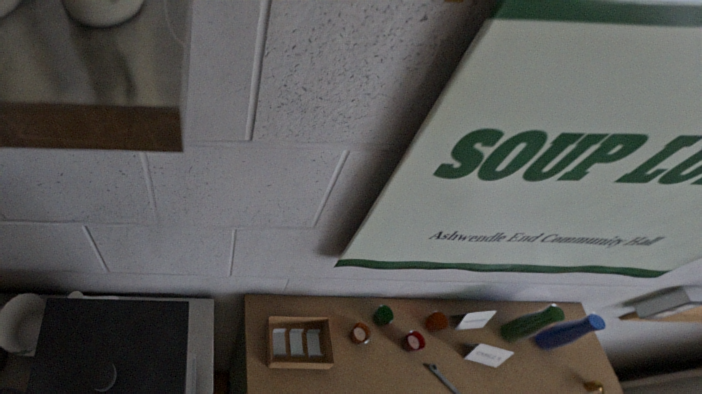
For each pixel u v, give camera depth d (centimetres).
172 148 24.3
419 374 88.7
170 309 48.2
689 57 36.6
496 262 73.4
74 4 23.5
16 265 86.3
